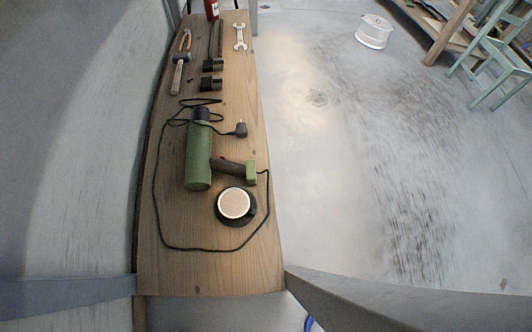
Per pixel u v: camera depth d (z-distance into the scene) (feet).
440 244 2.370
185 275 1.720
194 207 2.015
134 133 2.543
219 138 2.372
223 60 2.908
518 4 4.710
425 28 4.039
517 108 3.829
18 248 0.800
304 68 3.890
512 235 2.303
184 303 2.123
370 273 2.270
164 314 2.044
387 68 4.035
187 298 2.153
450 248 2.329
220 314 2.082
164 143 2.345
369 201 2.701
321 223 2.581
